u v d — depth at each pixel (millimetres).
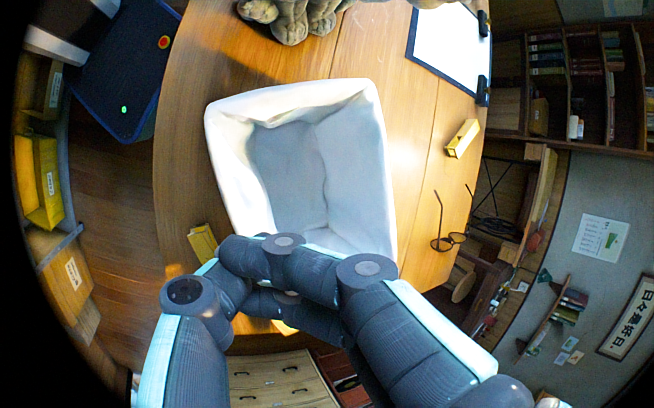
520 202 1443
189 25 197
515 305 1189
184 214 217
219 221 248
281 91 155
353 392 755
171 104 201
